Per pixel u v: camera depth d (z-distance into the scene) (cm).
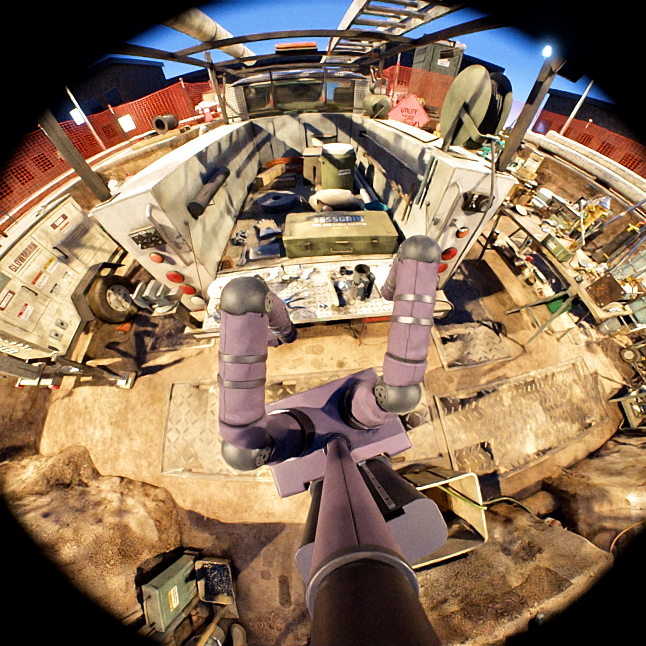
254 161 184.9
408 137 86.8
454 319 192.1
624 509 52.3
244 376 32.0
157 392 153.5
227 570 85.4
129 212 58.9
